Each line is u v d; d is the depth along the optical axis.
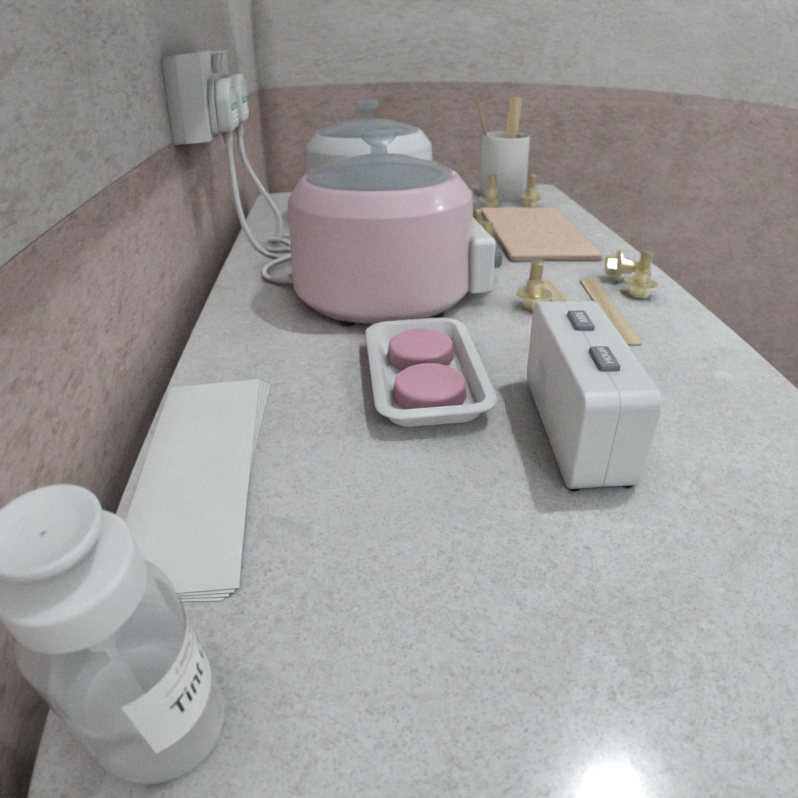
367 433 0.389
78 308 0.331
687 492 0.340
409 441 0.382
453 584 0.286
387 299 0.492
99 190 0.363
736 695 0.229
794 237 1.398
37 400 0.278
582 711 0.228
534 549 0.305
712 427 0.395
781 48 1.117
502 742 0.218
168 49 0.503
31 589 0.150
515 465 0.362
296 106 1.100
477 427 0.395
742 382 0.445
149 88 0.456
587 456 0.321
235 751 0.212
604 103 1.166
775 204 1.340
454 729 0.223
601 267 0.647
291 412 0.409
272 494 0.339
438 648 0.256
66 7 0.290
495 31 1.063
